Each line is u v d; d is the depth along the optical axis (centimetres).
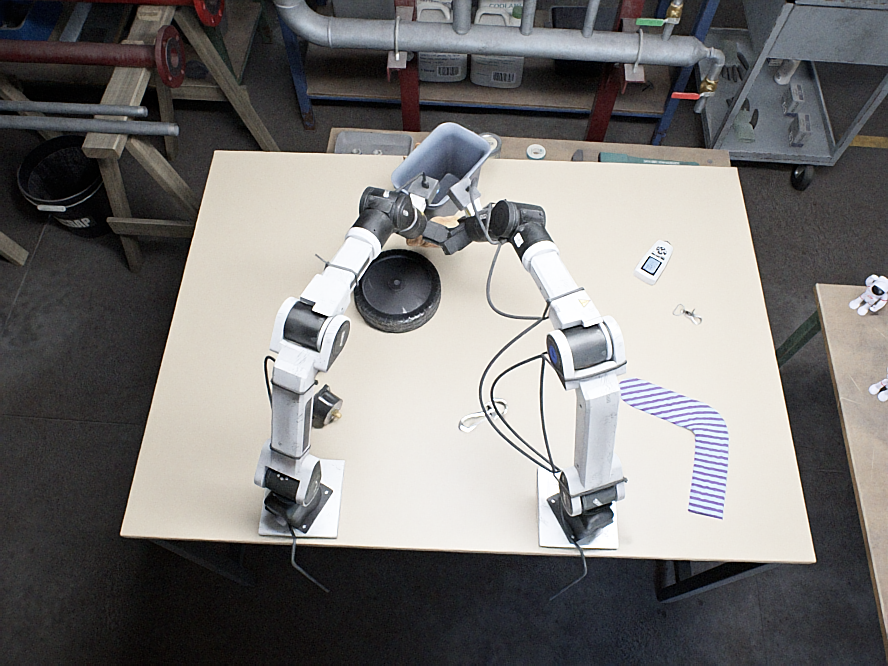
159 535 119.4
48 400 218.8
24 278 240.2
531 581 194.5
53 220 251.4
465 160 149.3
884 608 118.5
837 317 145.2
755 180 261.6
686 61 177.8
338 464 124.2
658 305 141.1
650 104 252.2
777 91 257.6
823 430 215.5
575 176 156.6
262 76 285.7
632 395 131.5
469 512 121.6
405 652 185.8
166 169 194.3
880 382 135.1
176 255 244.5
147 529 119.8
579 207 152.5
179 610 190.3
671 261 146.1
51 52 182.9
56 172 242.6
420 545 118.9
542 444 127.4
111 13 273.6
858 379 138.6
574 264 145.6
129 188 258.3
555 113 276.8
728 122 228.6
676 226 150.3
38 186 236.6
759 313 140.4
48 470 208.3
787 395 220.9
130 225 211.6
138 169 262.6
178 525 120.2
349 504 122.1
